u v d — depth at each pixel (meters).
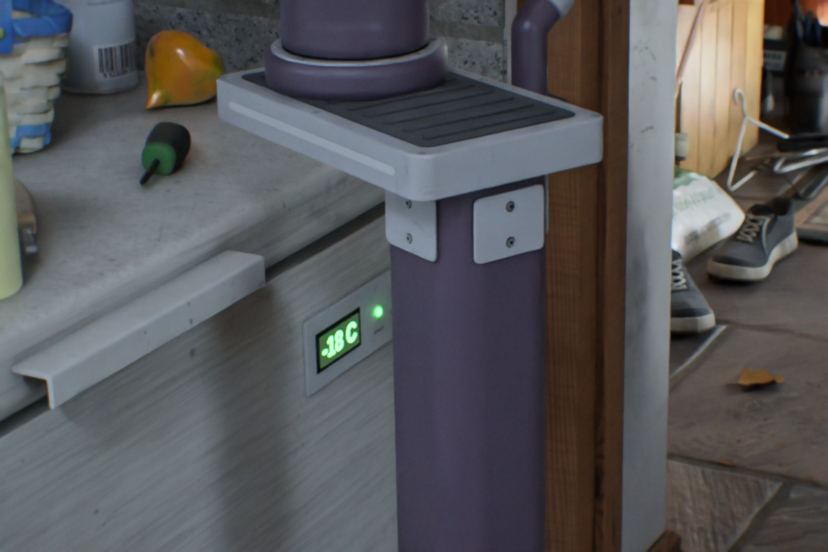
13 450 1.358
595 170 1.961
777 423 3.241
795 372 3.438
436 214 1.284
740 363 3.482
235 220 1.562
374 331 1.784
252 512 1.649
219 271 1.503
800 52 4.682
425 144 1.252
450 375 1.318
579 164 1.304
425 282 1.309
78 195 1.614
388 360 1.823
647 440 2.401
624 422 2.324
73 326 1.391
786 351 3.529
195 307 1.461
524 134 1.272
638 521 2.415
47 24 1.674
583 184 1.940
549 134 1.282
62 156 1.719
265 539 1.675
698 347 3.551
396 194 1.312
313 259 1.677
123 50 1.909
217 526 1.604
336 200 1.689
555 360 2.005
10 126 1.697
